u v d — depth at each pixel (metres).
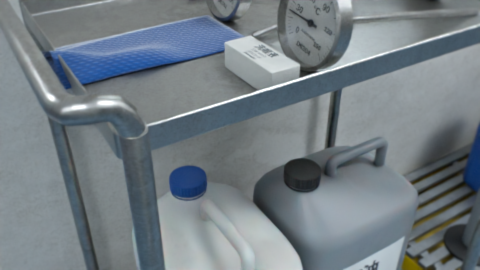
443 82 1.427
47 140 0.864
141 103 0.478
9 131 0.820
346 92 1.222
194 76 0.526
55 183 0.915
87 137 0.902
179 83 0.513
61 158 0.835
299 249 0.848
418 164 1.582
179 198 0.841
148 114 0.460
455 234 1.292
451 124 1.570
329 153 1.003
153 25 0.654
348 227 0.841
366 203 0.874
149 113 0.462
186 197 0.835
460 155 1.606
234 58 0.518
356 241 0.847
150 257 0.446
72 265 1.033
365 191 0.891
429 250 1.402
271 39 0.608
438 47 0.560
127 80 0.520
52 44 0.605
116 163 0.964
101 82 0.517
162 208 0.849
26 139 0.843
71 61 0.522
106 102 0.350
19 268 0.966
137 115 0.369
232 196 0.887
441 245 1.416
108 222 1.027
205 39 0.605
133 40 0.605
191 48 0.583
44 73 0.380
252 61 0.487
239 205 0.864
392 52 0.521
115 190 0.995
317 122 1.221
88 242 0.952
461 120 1.592
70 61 0.522
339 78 0.497
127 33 0.624
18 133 0.830
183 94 0.492
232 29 0.638
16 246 0.937
